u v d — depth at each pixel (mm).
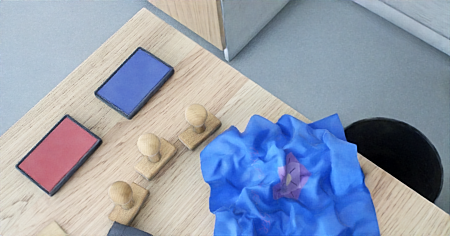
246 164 789
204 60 906
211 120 835
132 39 936
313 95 1705
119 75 892
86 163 835
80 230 788
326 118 823
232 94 873
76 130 851
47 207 807
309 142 773
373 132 1374
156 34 937
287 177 775
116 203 737
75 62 1823
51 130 853
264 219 733
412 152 1366
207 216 784
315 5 1862
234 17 1630
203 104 868
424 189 1351
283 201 768
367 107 1673
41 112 882
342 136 805
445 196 1530
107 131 858
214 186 777
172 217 787
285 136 795
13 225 798
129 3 1922
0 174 837
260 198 762
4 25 1915
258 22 1782
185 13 1685
